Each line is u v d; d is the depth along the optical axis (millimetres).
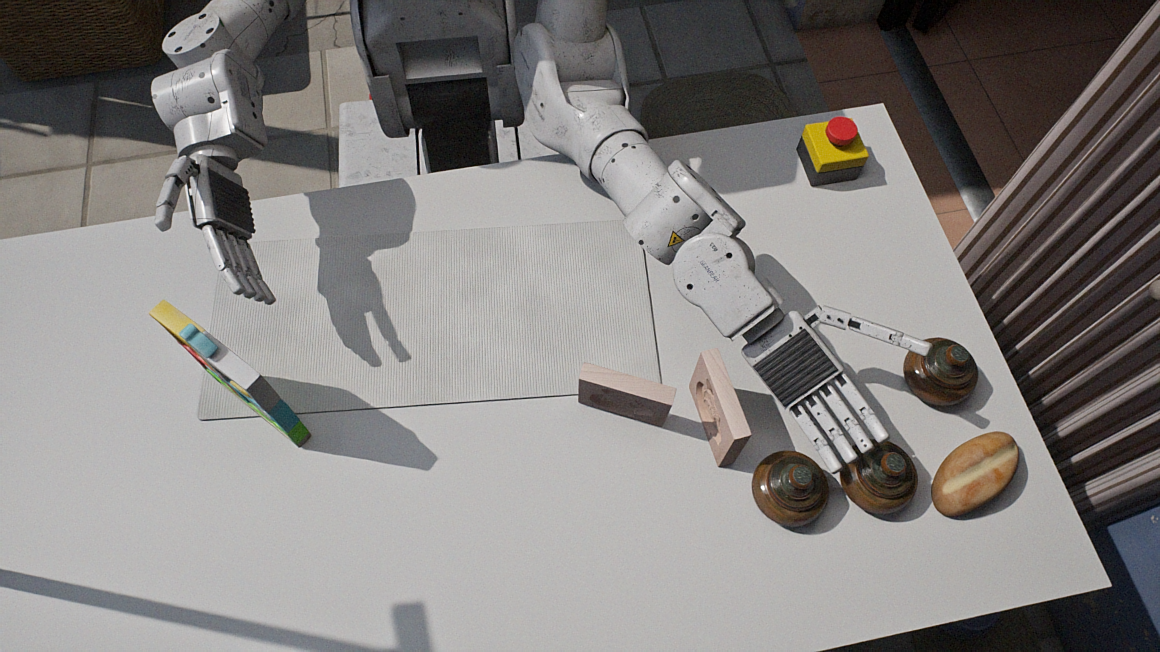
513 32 1077
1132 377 1216
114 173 2005
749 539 896
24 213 1950
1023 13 2282
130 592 865
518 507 910
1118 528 1328
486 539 894
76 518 900
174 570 876
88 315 1014
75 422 951
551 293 1029
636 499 915
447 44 1119
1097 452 1244
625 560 885
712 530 900
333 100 2117
